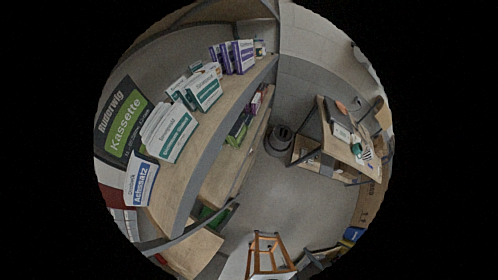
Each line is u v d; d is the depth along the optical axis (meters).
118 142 0.070
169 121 0.106
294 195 1.028
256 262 0.244
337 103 0.436
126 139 0.100
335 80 0.358
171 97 0.174
